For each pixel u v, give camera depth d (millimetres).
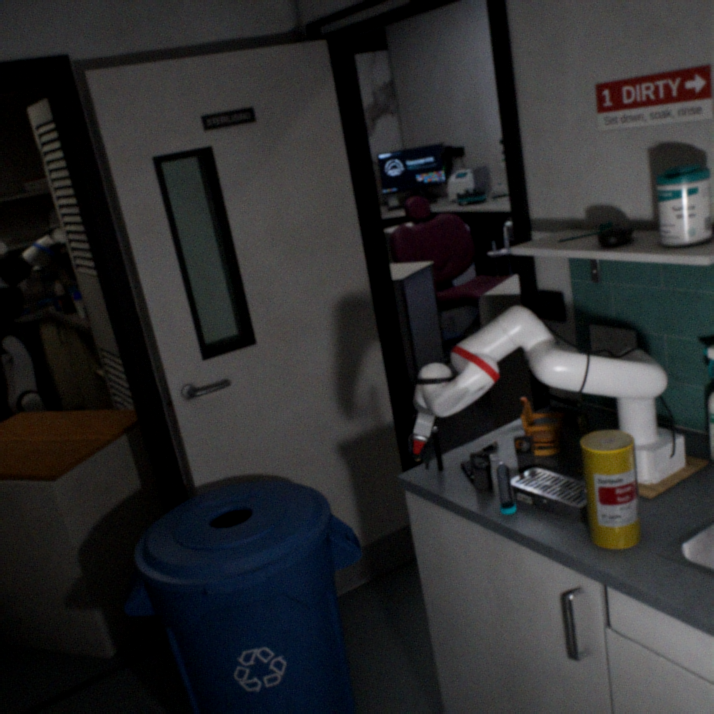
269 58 2618
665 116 1753
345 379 2989
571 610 1554
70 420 3398
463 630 2008
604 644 1563
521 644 1808
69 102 2457
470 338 1721
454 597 1994
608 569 1469
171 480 2849
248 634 2160
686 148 1737
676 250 1629
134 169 2458
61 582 2982
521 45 2028
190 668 2278
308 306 2854
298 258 2800
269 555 2125
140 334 2699
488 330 1700
